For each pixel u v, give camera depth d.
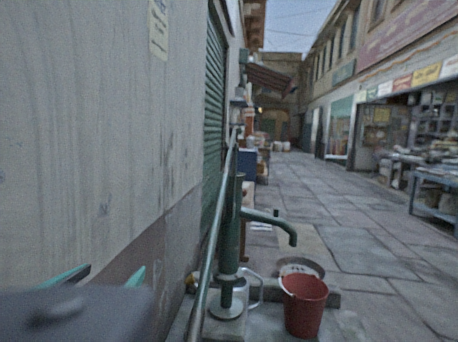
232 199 1.057
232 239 1.186
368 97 7.066
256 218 1.185
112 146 0.801
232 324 1.189
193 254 2.024
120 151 0.849
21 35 0.508
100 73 0.720
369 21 7.326
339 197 4.894
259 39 7.102
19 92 0.497
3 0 0.493
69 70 0.607
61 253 0.617
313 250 2.633
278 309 1.730
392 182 6.066
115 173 0.827
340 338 1.525
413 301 1.948
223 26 2.829
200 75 1.901
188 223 1.800
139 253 1.043
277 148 14.369
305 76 17.454
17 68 0.496
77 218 0.661
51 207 0.577
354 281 2.128
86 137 0.677
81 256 0.687
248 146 4.239
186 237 1.771
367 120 8.051
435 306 1.938
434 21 4.634
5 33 0.486
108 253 0.815
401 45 5.445
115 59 0.789
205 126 2.528
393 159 6.060
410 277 2.253
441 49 4.504
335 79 10.054
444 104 7.517
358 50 7.969
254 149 4.291
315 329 1.495
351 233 3.151
